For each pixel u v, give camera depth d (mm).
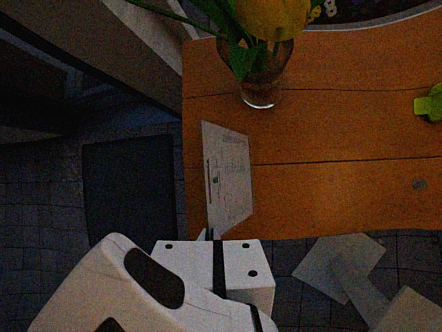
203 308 90
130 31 440
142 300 77
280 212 435
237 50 169
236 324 89
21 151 1801
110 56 540
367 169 400
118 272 79
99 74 628
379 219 393
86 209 1612
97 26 401
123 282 79
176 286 94
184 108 474
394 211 386
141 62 613
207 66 465
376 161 396
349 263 1071
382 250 1183
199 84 468
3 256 1831
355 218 404
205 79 466
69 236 1666
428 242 1146
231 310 99
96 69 596
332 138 416
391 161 388
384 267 1191
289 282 1315
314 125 423
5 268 1821
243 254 176
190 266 160
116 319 78
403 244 1170
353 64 403
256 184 445
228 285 137
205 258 171
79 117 1634
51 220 1714
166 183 1469
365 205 400
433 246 1142
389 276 1184
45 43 432
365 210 400
